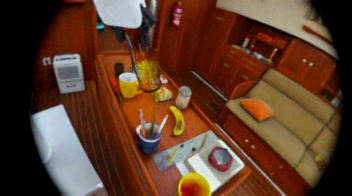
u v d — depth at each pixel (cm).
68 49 146.3
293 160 108.3
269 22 165.8
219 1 216.3
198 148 56.2
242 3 185.8
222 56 222.9
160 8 288.2
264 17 168.5
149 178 39.8
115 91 69.4
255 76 185.5
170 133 58.9
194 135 61.3
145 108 67.1
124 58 103.6
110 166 106.9
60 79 139.8
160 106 70.9
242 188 118.9
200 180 35.7
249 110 140.0
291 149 115.6
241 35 222.9
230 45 207.0
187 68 282.8
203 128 66.1
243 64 196.4
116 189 94.8
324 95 149.3
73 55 145.7
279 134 128.7
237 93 157.6
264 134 127.6
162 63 240.0
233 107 151.1
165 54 232.1
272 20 161.7
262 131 129.4
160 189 40.6
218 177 44.9
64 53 138.5
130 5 24.0
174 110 66.4
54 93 148.9
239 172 51.7
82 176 41.3
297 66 161.1
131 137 49.4
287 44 171.5
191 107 76.1
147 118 62.4
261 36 200.4
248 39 222.3
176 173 46.0
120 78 65.1
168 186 41.9
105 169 103.8
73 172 41.2
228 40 212.5
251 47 208.0
